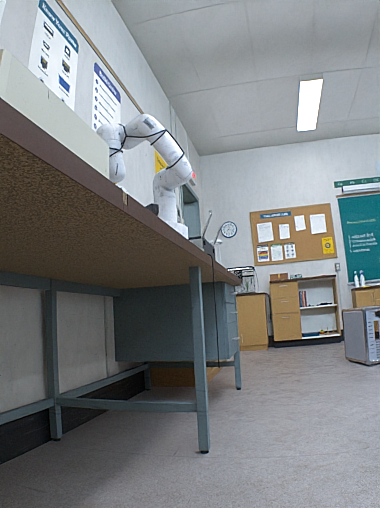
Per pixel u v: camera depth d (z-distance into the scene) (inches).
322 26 116.74
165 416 70.90
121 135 46.89
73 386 66.21
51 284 60.23
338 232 196.83
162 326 83.61
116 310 87.27
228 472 41.70
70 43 77.11
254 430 57.86
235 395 86.09
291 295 186.91
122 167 45.49
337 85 153.51
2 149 14.44
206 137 202.47
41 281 57.88
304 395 78.59
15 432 47.87
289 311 185.70
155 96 142.94
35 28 63.38
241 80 150.73
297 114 178.37
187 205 205.48
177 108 171.20
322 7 107.42
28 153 15.08
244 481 38.59
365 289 177.16
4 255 37.98
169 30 119.32
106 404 54.24
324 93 160.28
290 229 203.83
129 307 86.54
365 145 200.77
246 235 210.46
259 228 208.59
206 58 135.58
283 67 141.64
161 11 110.00
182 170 47.54
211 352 79.63
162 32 120.13
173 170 47.42
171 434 58.99
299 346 183.13
